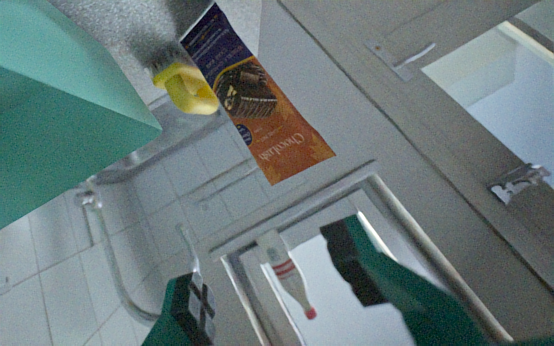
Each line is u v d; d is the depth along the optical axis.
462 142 0.892
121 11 0.274
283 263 0.915
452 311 0.064
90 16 0.260
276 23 1.229
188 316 0.108
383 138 0.954
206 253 0.974
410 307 0.074
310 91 1.080
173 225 1.034
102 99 0.160
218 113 0.937
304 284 0.889
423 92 0.975
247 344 0.852
